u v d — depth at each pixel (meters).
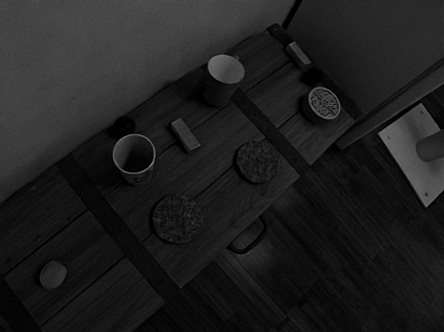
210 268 1.091
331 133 0.815
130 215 0.646
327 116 0.778
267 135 0.768
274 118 0.790
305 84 0.846
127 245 0.625
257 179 0.713
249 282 1.104
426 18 0.709
